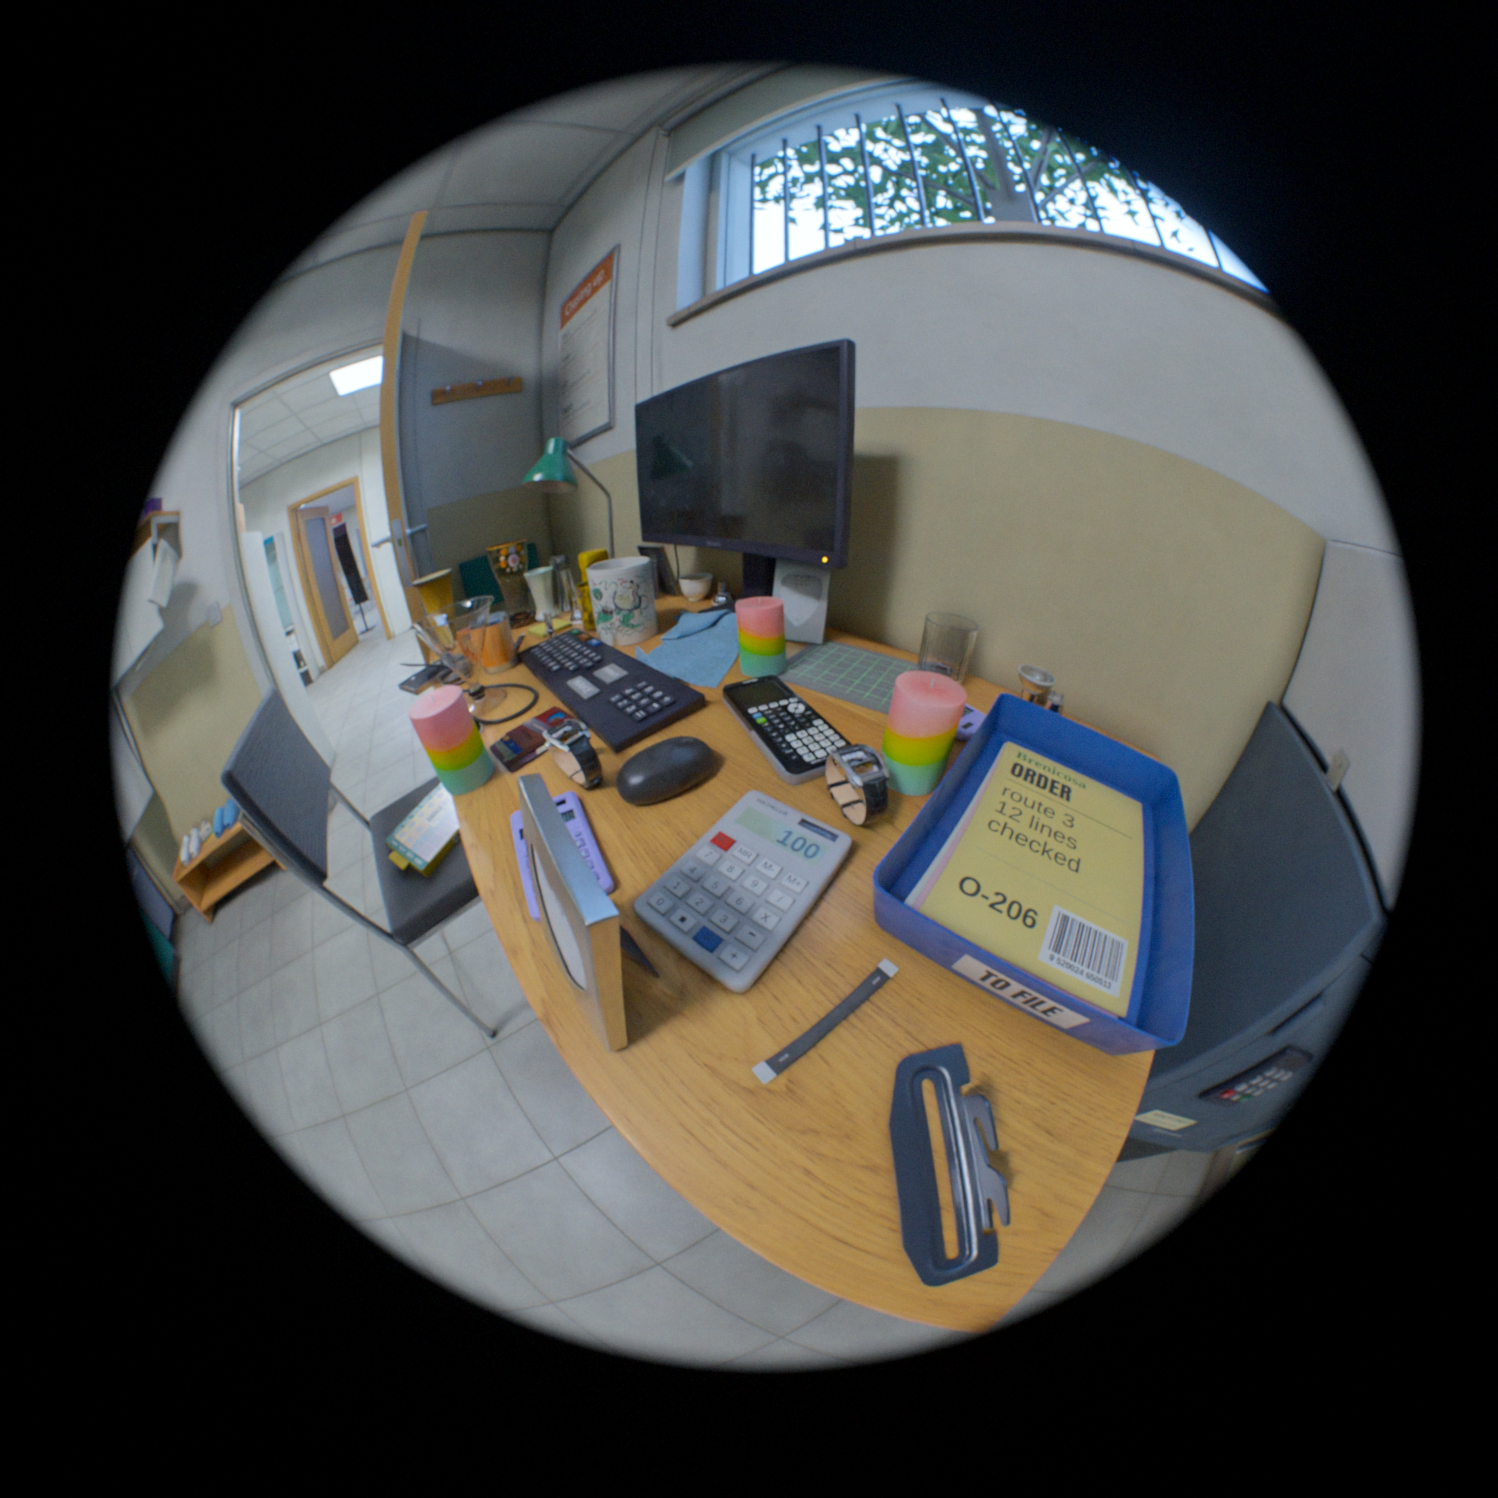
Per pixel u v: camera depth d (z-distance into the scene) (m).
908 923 0.204
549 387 1.145
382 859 0.510
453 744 0.307
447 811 0.622
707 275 0.566
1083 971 0.173
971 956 0.175
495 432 1.173
